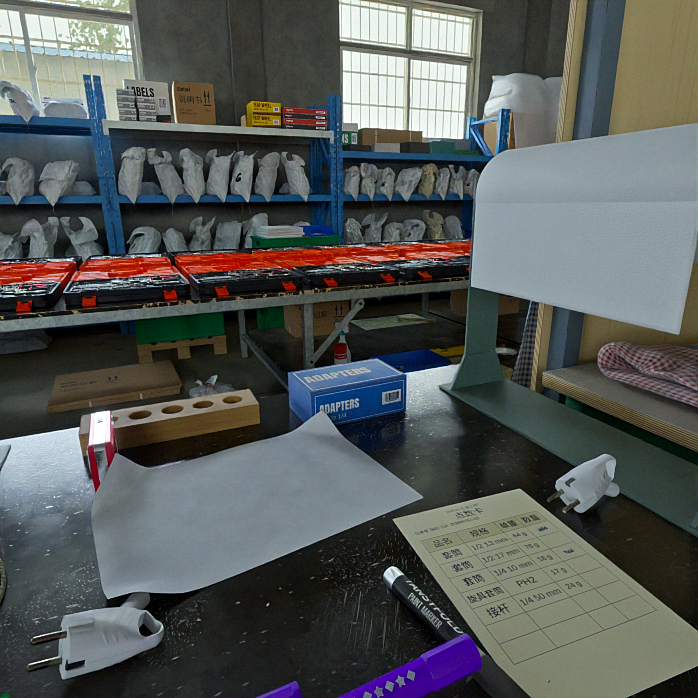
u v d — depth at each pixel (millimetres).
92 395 2788
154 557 421
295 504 493
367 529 455
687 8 849
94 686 309
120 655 317
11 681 313
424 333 3446
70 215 4501
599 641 336
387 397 692
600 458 480
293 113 4413
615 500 494
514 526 456
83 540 444
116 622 323
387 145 4871
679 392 701
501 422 665
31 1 4092
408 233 5187
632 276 464
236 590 385
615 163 472
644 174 442
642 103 864
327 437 632
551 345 919
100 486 485
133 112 3918
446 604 369
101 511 480
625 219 464
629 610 361
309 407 646
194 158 4127
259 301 1926
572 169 516
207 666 322
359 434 641
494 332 783
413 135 5217
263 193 4424
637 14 809
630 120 863
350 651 331
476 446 606
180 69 4551
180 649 334
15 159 3636
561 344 896
